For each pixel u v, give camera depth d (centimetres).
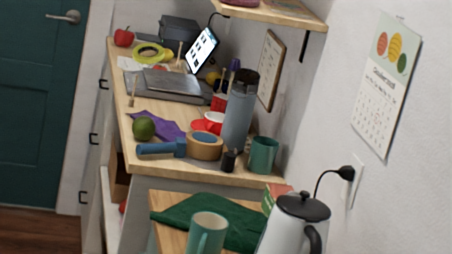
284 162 234.0
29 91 352.2
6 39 342.5
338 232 189.0
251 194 228.7
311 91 220.6
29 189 366.5
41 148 360.6
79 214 373.5
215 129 247.8
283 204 164.9
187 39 325.5
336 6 211.6
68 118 357.9
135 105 262.9
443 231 144.1
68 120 358.3
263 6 219.6
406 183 160.1
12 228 349.7
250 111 235.3
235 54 307.8
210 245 176.3
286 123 237.3
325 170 202.5
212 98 279.7
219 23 342.1
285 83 243.7
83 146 361.7
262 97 259.9
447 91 149.8
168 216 195.1
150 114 254.9
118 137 307.1
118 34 323.0
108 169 304.1
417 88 161.4
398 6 175.3
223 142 238.1
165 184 222.8
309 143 216.3
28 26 342.2
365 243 174.2
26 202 368.5
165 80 281.7
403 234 158.3
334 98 203.6
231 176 224.6
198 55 308.3
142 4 345.8
